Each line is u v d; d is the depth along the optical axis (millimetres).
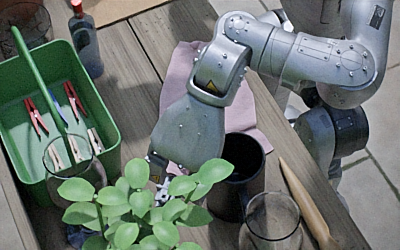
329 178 1431
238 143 1090
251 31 957
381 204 2043
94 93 1164
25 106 1250
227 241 1090
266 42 956
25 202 1148
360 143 1383
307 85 1372
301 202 1096
